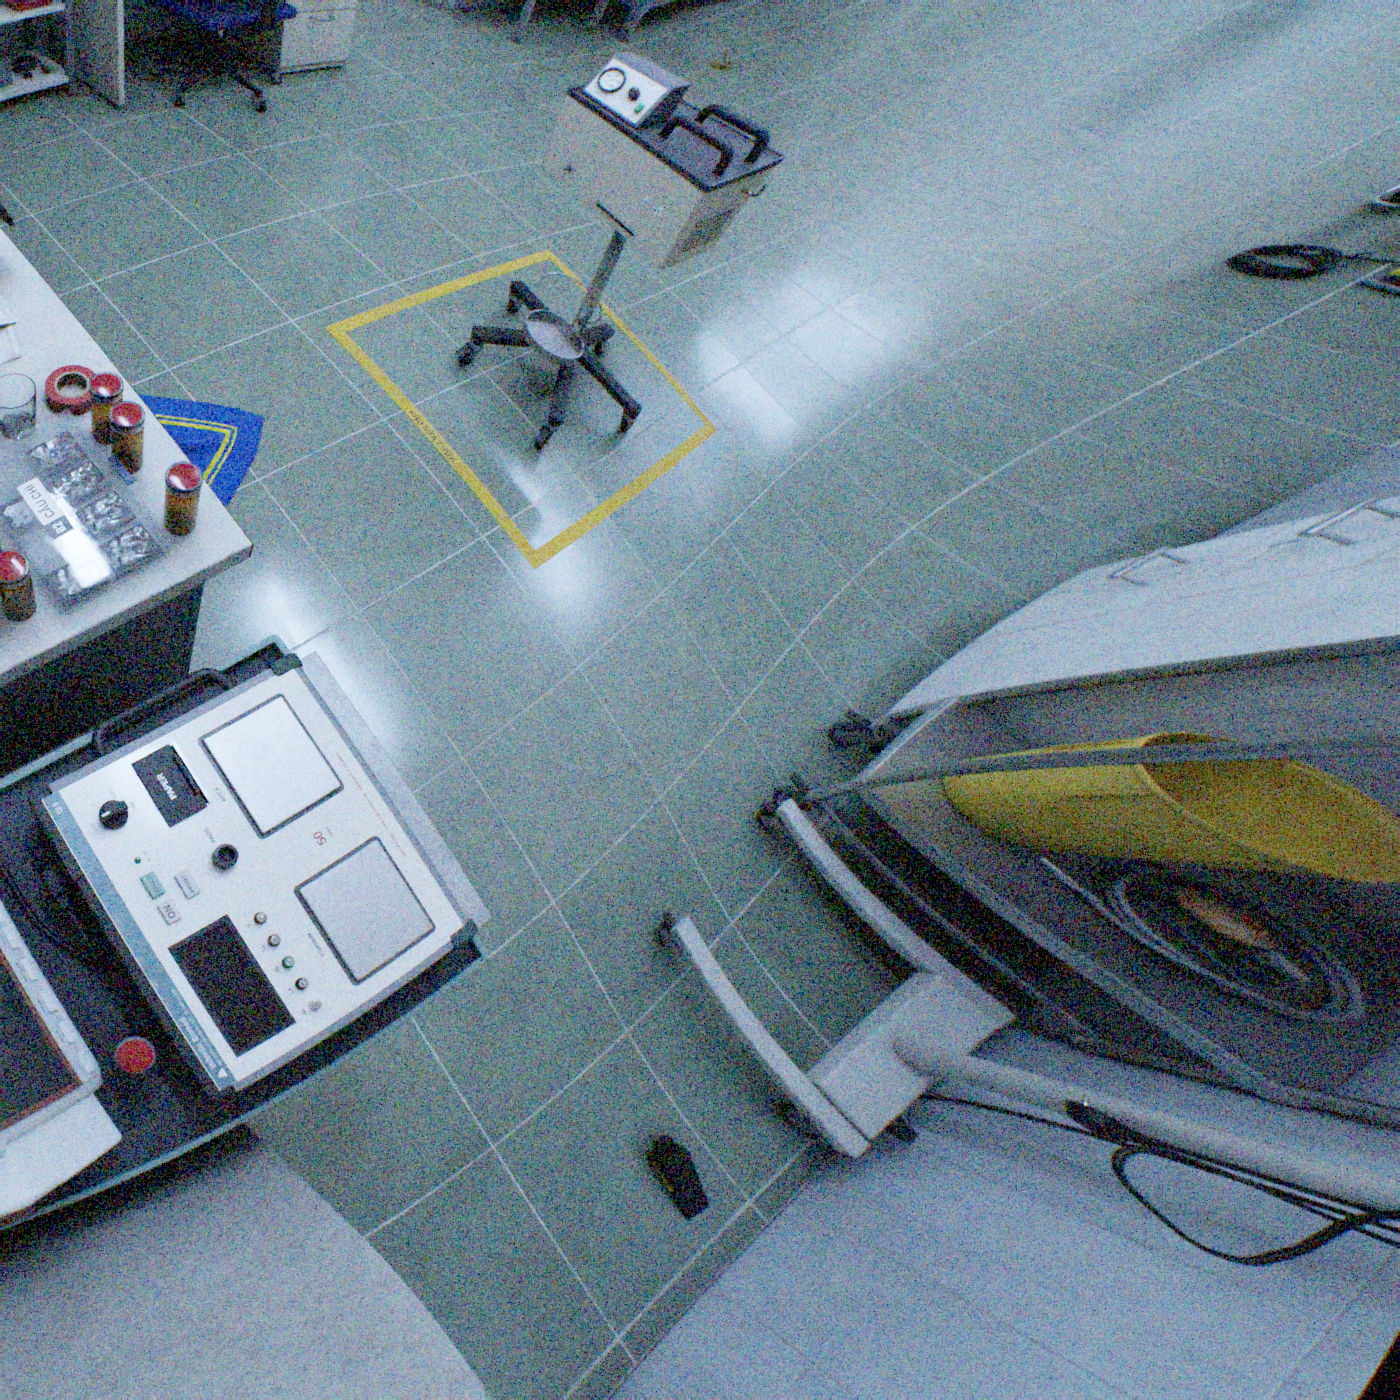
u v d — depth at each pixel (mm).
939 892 1454
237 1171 681
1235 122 2804
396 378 2145
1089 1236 1032
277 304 2270
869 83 3196
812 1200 1195
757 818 1555
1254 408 2105
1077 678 1226
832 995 1362
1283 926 1174
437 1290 1162
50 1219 799
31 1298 531
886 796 1276
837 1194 1186
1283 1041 1108
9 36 2836
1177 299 2351
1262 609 1238
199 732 780
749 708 1686
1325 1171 899
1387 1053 1112
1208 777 1138
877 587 1834
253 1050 642
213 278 2320
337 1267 360
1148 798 1068
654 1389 1079
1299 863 1069
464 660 1782
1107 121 2886
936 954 1300
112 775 759
